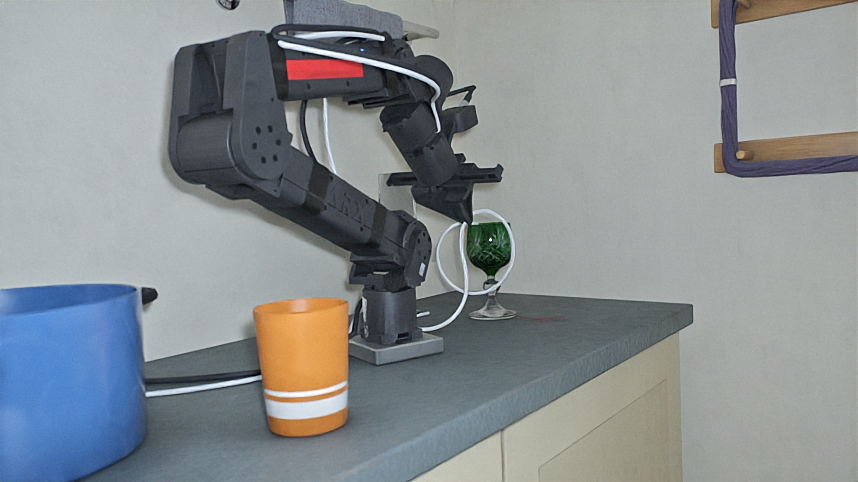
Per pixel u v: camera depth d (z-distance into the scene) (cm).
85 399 42.9
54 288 56.1
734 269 99.4
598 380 76.5
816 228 92.2
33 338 40.3
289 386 48.5
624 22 107.0
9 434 39.7
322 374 48.9
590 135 112.2
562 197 116.5
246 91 50.8
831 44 89.3
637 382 85.8
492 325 88.5
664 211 105.4
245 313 90.5
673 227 104.7
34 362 40.4
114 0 76.3
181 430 52.0
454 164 81.9
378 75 69.1
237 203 89.4
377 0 110.9
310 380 48.6
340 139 104.3
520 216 122.2
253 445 48.0
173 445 48.8
